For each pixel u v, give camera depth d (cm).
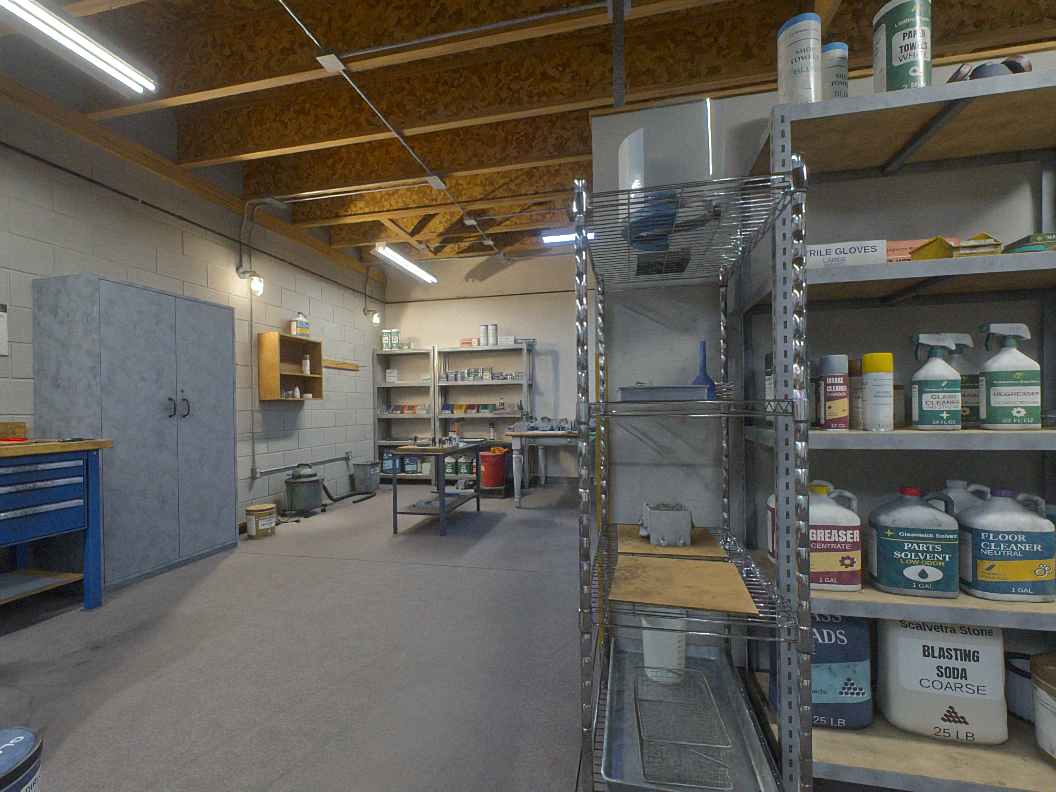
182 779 126.6
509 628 209.9
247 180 407.5
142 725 148.7
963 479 145.3
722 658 149.0
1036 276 124.9
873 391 119.3
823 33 236.0
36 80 266.3
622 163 119.9
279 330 448.9
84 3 208.0
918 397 118.9
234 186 399.8
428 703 157.6
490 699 159.3
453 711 153.3
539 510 445.7
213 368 323.4
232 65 265.3
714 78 264.2
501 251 549.4
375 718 150.4
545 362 596.4
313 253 499.0
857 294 143.0
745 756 110.9
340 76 311.6
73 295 255.0
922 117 122.1
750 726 115.5
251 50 262.5
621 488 168.1
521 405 574.2
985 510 116.0
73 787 124.5
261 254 428.2
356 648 194.4
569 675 172.7
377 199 447.6
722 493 156.8
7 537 204.9
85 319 253.3
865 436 114.3
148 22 266.1
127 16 261.8
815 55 122.4
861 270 114.2
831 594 118.5
